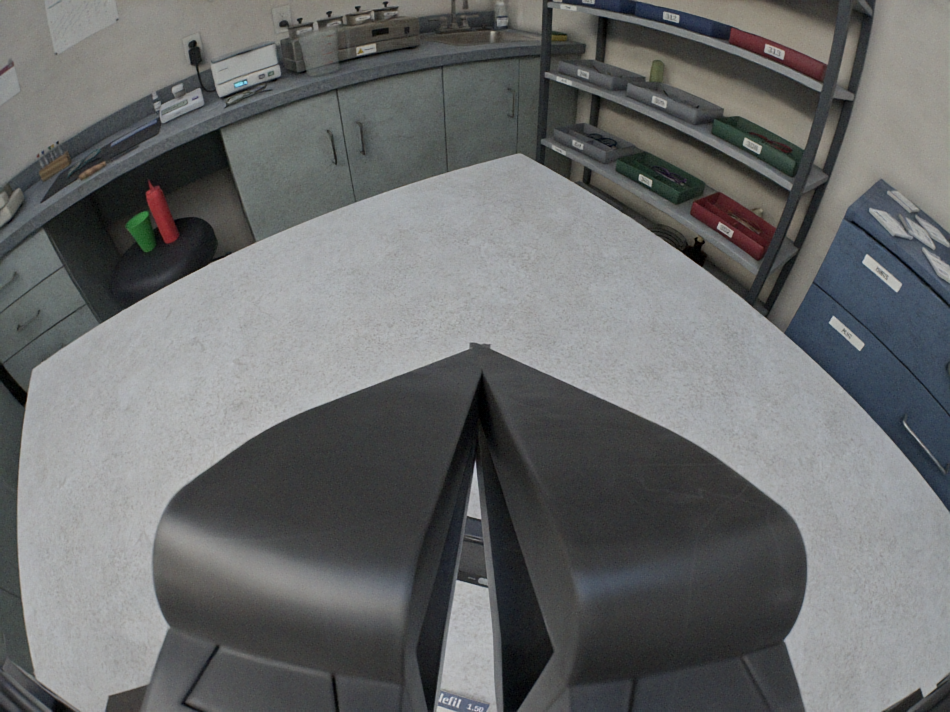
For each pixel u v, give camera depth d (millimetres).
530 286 658
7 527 609
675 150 1319
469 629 354
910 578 307
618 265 693
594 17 1258
